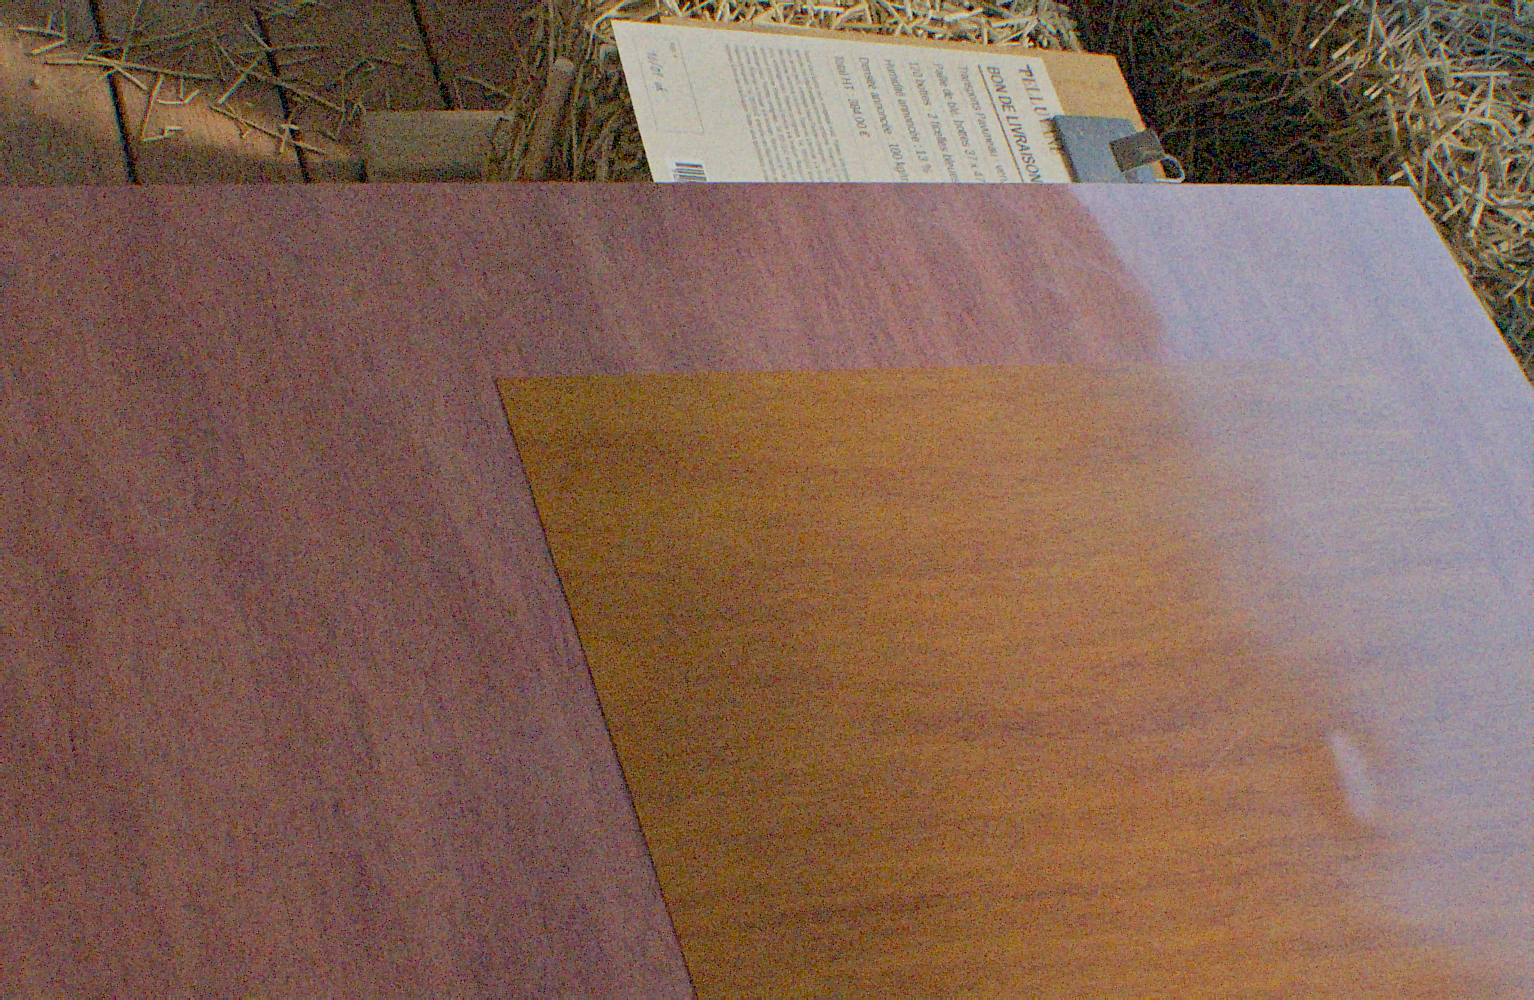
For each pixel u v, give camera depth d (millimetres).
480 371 1345
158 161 2471
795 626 1290
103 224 1344
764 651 1276
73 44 2541
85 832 1121
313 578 1237
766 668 1269
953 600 1326
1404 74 1930
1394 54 1983
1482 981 1257
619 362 1373
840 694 1271
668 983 1148
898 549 1338
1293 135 2091
